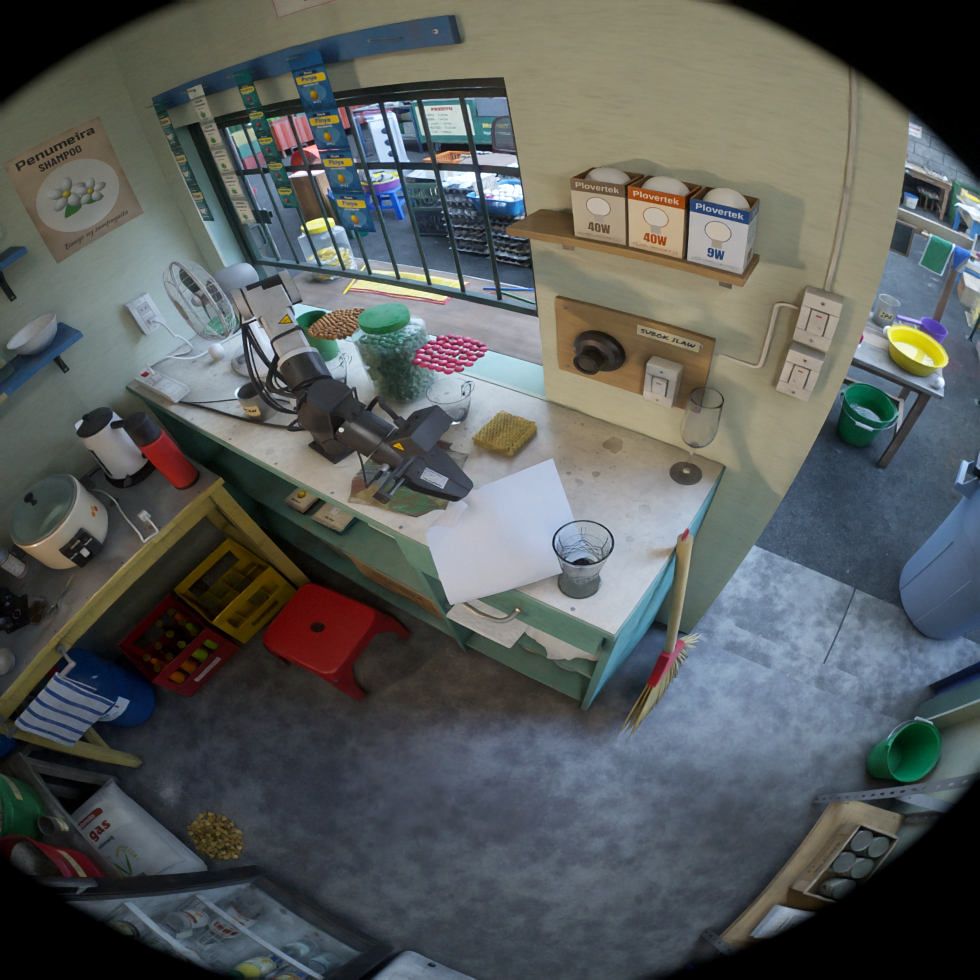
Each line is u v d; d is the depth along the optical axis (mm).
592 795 1317
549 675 1513
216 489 1351
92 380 1325
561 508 812
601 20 385
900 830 837
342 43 554
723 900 959
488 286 1439
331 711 1613
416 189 3351
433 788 1402
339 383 709
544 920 1034
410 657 1712
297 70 610
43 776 1448
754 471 909
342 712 1607
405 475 714
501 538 796
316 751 1521
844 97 313
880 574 1584
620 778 1338
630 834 1204
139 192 1117
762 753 1288
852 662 1405
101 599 1185
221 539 2042
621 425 1039
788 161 439
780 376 689
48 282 1063
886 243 440
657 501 915
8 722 1015
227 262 1384
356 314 1147
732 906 932
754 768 1261
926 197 3656
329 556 1899
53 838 884
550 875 1150
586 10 378
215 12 554
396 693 1633
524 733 1489
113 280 1219
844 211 441
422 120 747
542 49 466
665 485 934
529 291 1396
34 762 1109
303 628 1567
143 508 1297
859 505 1788
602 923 993
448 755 1472
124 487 1304
